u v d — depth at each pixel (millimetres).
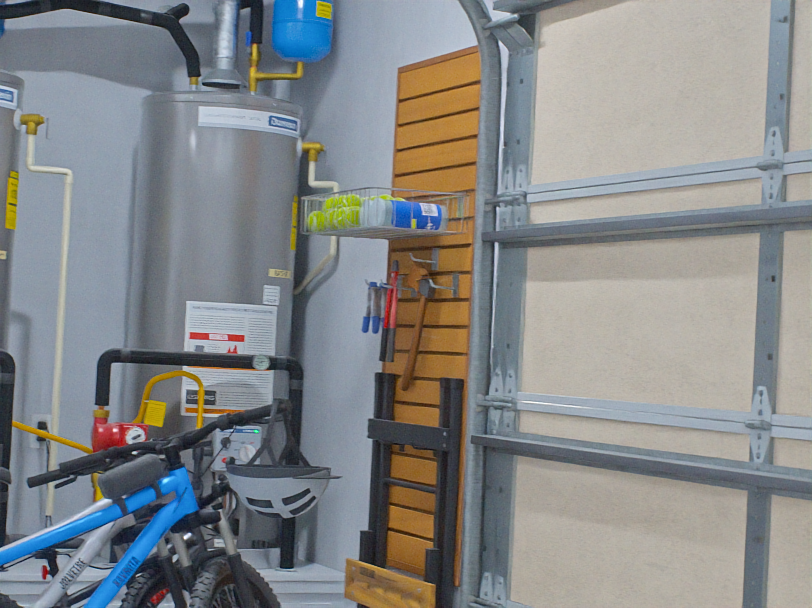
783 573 3782
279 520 6176
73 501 6382
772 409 3835
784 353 3823
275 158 6053
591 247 4567
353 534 5945
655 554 4222
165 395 5966
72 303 6383
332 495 6123
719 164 4062
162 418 5856
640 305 4344
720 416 4002
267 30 6671
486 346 5031
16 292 6306
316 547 6223
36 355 6332
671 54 4285
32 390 6327
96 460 4891
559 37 4779
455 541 5232
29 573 5562
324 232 5491
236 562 4805
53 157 6358
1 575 5513
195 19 6563
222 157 5967
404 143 5713
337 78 6299
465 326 5288
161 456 4900
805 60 3816
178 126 5991
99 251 6421
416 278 5438
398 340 5668
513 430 4858
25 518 6316
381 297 5677
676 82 4258
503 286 4957
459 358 5277
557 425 4669
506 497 4871
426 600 5179
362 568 5597
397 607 5353
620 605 4346
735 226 3987
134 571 4706
